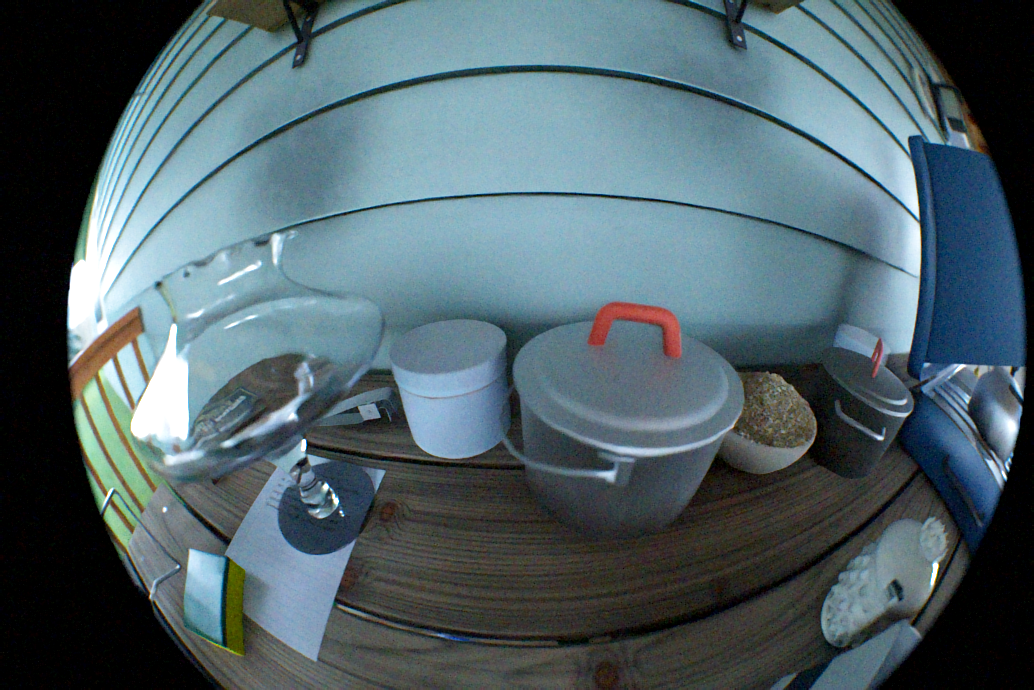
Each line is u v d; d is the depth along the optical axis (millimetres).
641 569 148
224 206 255
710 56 218
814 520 145
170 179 179
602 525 161
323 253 318
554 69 244
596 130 274
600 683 80
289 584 99
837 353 214
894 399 132
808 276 348
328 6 140
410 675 74
